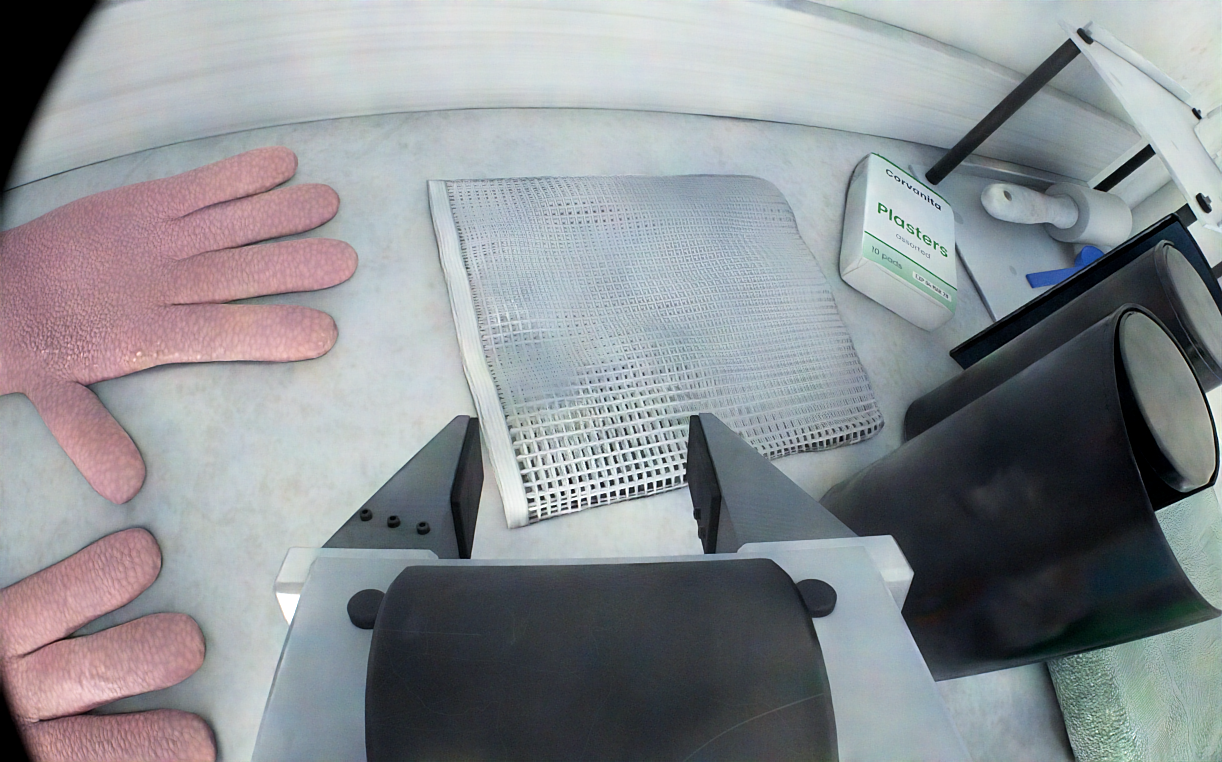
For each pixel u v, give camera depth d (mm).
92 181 193
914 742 73
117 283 187
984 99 468
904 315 400
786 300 355
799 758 56
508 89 311
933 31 401
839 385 350
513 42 282
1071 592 188
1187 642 423
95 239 182
